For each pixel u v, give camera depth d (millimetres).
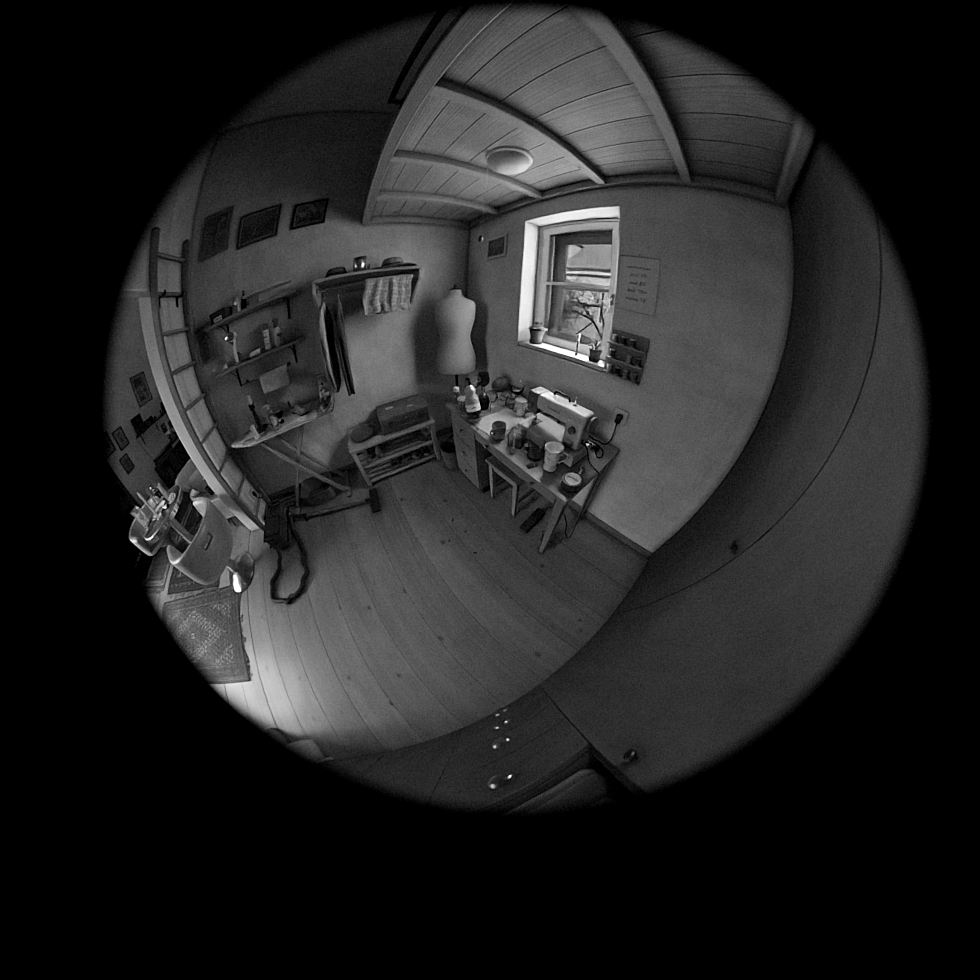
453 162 450
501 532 1377
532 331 1430
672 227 497
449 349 1644
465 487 1742
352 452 1316
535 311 1500
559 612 821
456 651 539
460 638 626
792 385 244
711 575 285
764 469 317
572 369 1255
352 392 1119
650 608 448
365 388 1565
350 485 1506
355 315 1242
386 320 1458
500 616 797
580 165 442
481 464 1509
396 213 927
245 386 638
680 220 446
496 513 1530
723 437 647
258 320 584
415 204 866
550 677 374
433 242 1362
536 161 490
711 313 556
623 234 694
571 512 1557
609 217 780
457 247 1531
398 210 887
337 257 881
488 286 1578
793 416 220
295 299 786
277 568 457
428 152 342
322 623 357
